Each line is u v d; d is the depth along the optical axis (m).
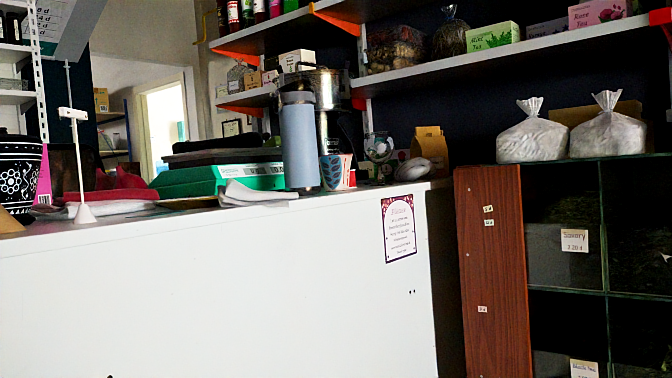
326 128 1.486
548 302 1.617
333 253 1.066
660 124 1.394
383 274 1.207
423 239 1.359
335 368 1.059
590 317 1.425
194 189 1.163
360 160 2.068
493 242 1.253
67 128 3.804
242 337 0.870
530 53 1.348
